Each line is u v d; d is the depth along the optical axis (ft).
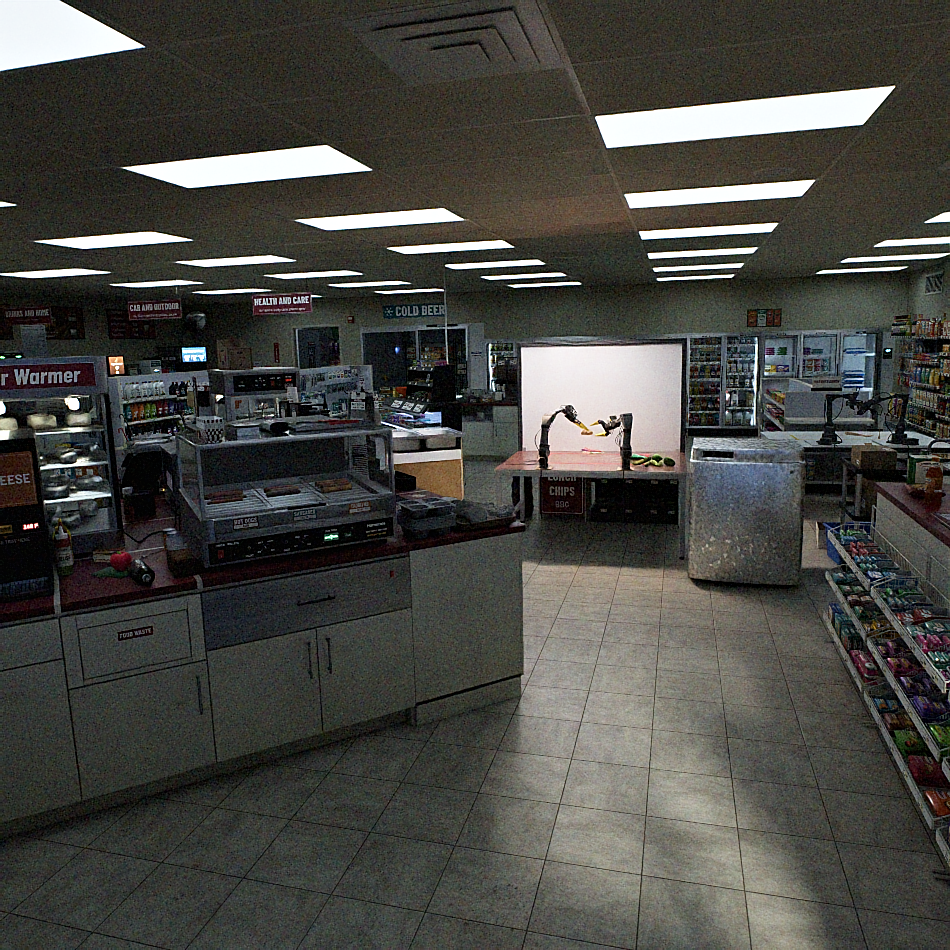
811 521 22.811
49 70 8.260
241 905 7.663
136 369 42.768
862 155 13.279
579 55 8.289
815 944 6.962
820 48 8.247
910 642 8.628
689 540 17.311
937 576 10.158
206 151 11.850
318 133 11.040
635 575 18.077
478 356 46.057
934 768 8.540
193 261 26.239
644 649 13.751
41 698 8.601
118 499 10.603
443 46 7.704
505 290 44.943
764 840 8.436
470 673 11.542
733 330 41.928
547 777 9.791
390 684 10.863
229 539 9.606
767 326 41.411
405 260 27.930
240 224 18.857
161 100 9.375
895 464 16.209
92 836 8.821
